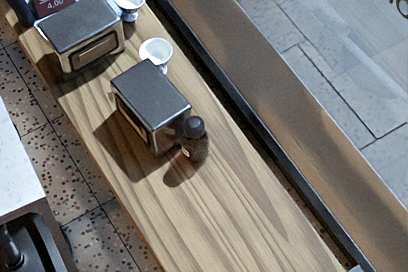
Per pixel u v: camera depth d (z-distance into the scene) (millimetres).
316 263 1819
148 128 1866
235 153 1959
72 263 2314
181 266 1827
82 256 2951
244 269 1818
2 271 2906
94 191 3074
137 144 1981
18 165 2027
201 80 2063
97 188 3080
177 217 1885
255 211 1885
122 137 1992
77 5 2034
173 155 1963
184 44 2677
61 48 1977
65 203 3055
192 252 1842
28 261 2921
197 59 2646
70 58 2001
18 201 1979
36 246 2951
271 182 1919
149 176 1938
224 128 1994
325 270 1810
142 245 2963
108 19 2013
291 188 2413
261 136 2460
